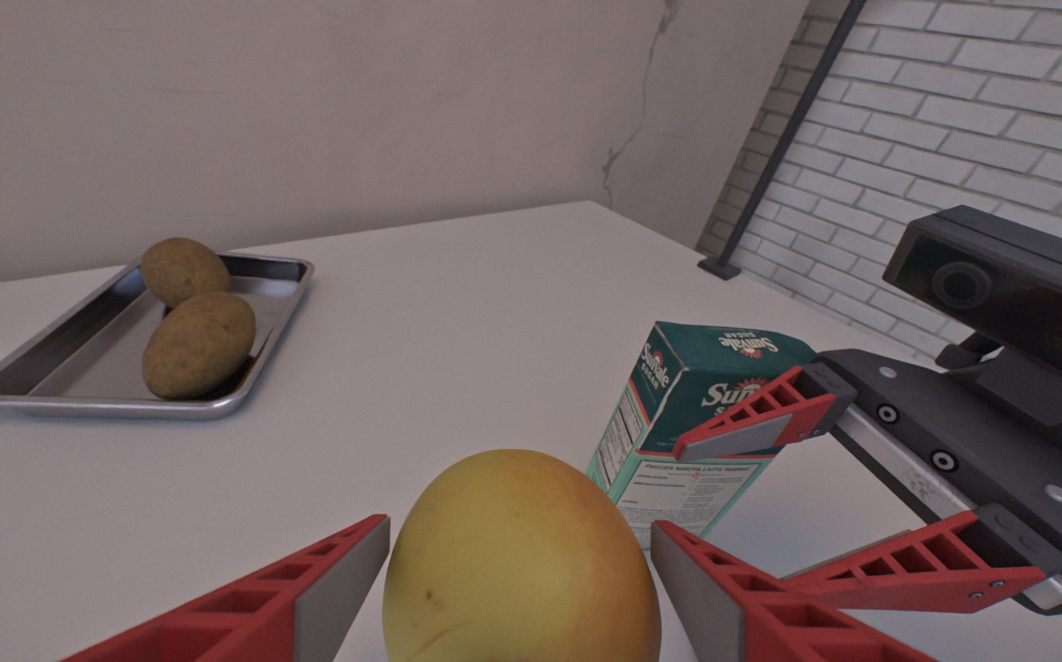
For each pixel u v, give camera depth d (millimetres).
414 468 318
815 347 586
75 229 446
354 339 425
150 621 57
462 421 364
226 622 57
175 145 462
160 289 372
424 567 89
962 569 115
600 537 93
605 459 262
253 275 476
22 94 375
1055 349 134
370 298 489
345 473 305
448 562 87
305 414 340
